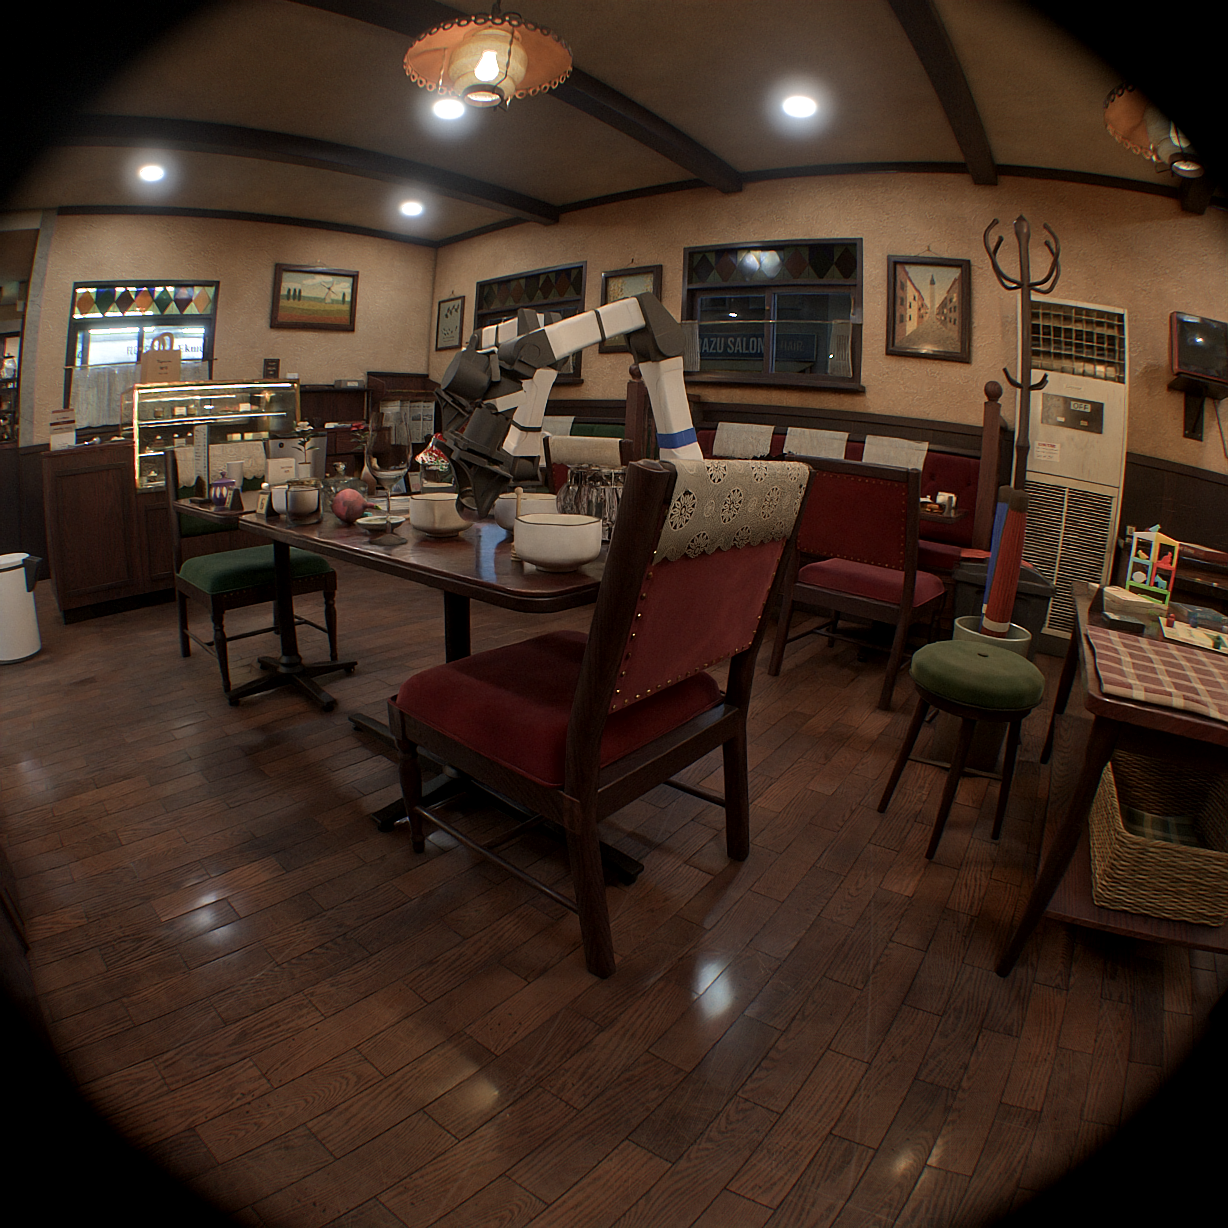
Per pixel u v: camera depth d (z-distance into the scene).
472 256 4.923
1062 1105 0.556
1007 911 1.041
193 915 0.922
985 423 2.379
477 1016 0.837
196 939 0.865
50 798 1.125
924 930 1.025
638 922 1.087
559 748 0.938
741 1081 0.727
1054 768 1.283
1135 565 2.180
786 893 1.168
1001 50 1.430
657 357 1.050
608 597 0.787
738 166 3.285
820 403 3.502
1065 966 0.852
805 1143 0.605
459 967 0.939
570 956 0.991
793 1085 0.712
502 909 1.099
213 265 3.627
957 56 1.587
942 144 2.433
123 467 2.460
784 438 3.579
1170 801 0.977
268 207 3.639
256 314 4.047
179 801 1.265
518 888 1.164
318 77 1.994
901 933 1.025
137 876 0.976
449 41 1.149
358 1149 0.554
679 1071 0.751
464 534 1.196
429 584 0.921
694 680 1.209
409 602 3.079
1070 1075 0.607
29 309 2.578
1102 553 2.431
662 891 1.178
